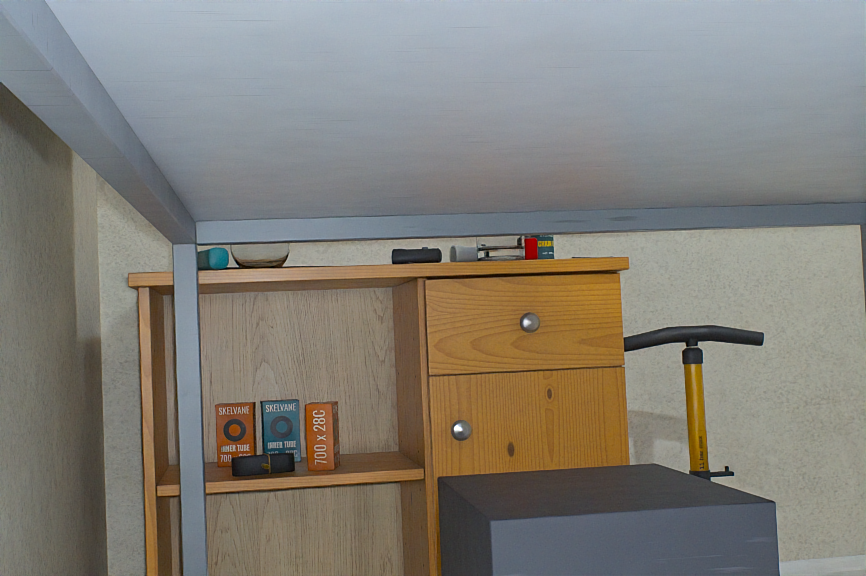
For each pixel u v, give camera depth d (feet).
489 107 2.956
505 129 3.285
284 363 6.980
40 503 4.690
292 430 6.682
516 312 6.118
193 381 5.270
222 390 6.908
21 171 4.536
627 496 4.095
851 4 2.135
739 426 7.545
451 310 6.058
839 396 7.678
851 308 7.728
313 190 4.427
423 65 2.467
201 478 5.252
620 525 3.761
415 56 2.385
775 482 7.566
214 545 6.850
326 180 4.167
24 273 4.522
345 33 2.183
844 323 7.713
